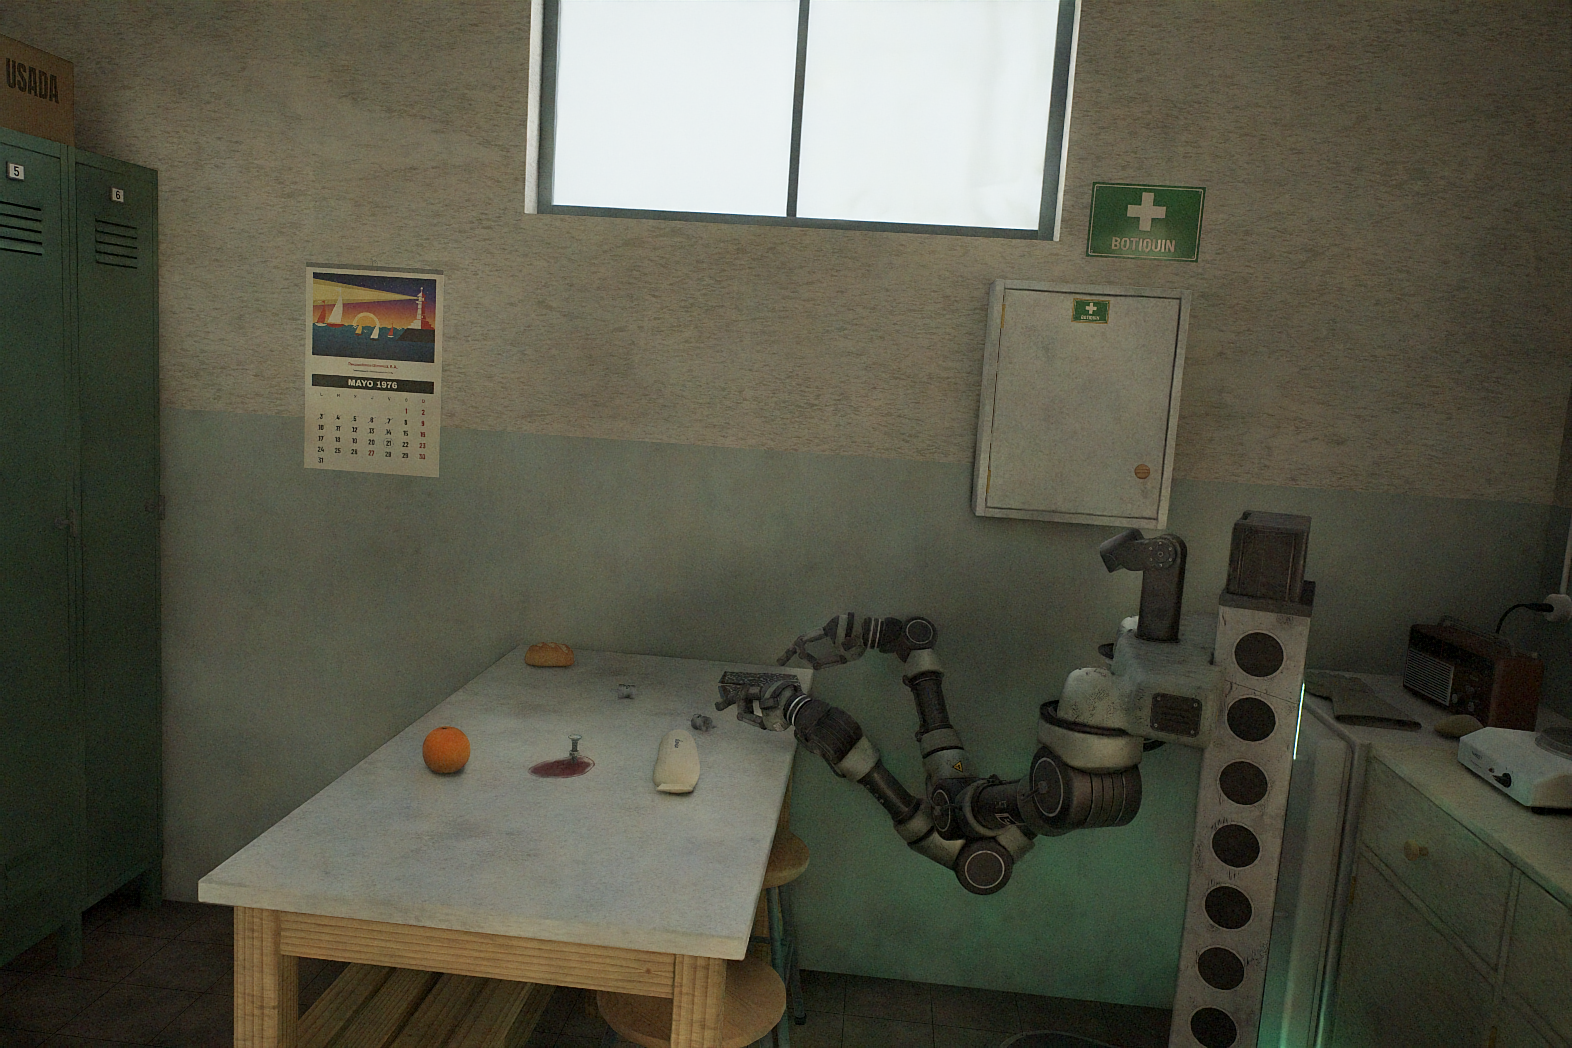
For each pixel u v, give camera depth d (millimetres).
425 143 2638
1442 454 2512
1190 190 2490
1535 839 1595
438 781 1846
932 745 2031
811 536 2666
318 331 2712
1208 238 2501
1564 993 1415
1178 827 2670
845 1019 2596
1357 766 2049
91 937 2740
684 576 2707
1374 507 2538
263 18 2637
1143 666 1585
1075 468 2452
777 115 2660
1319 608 2577
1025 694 2665
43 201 2333
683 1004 1453
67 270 2415
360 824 1663
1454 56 2409
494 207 2641
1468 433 2501
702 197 2700
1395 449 2520
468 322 2680
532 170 2670
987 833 1867
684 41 2659
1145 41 2463
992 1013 2659
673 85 2674
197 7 2648
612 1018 1739
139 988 2541
